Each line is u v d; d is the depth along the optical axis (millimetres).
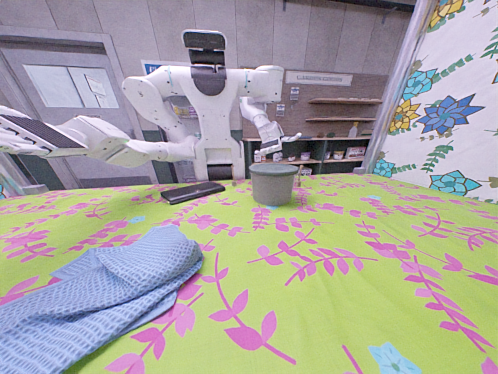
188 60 1723
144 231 338
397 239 304
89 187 2255
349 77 2064
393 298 196
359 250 277
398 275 228
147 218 390
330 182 662
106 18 1478
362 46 1955
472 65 458
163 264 209
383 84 2185
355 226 348
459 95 488
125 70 1669
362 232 327
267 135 644
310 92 2065
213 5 1563
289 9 1676
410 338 158
